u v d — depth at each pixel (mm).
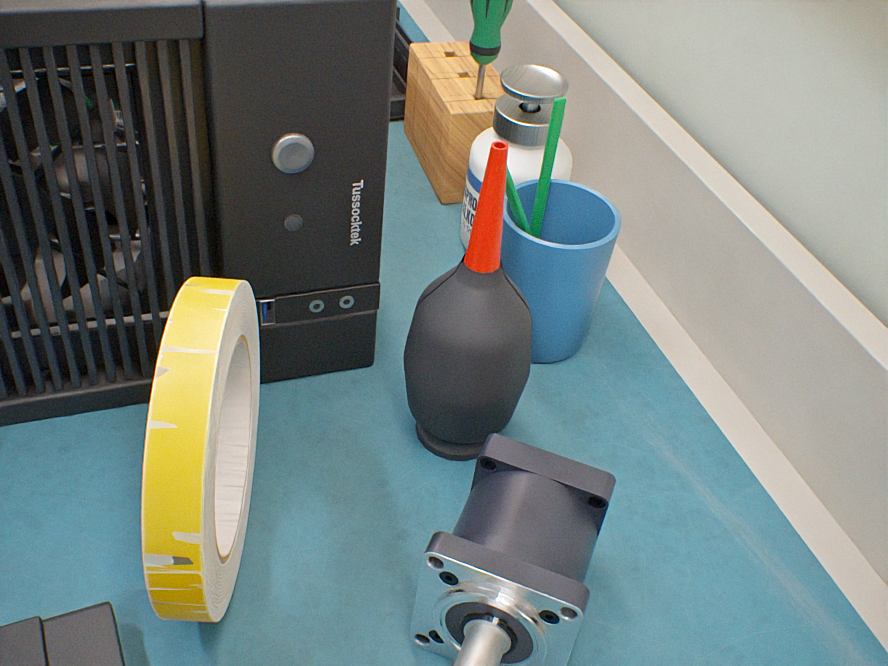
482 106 541
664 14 517
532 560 318
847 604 383
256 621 355
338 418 435
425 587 328
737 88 469
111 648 323
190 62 334
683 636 366
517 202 415
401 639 354
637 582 382
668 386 471
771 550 400
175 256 406
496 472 358
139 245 515
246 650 345
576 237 477
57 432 414
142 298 419
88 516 383
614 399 460
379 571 376
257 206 379
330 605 362
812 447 424
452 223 560
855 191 406
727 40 470
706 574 388
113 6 310
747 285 450
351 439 426
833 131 412
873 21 382
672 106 524
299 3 329
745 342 458
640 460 432
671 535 402
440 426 400
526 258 432
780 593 385
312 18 334
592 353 484
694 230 484
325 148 371
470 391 381
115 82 350
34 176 347
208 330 295
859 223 407
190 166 364
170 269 390
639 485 421
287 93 350
